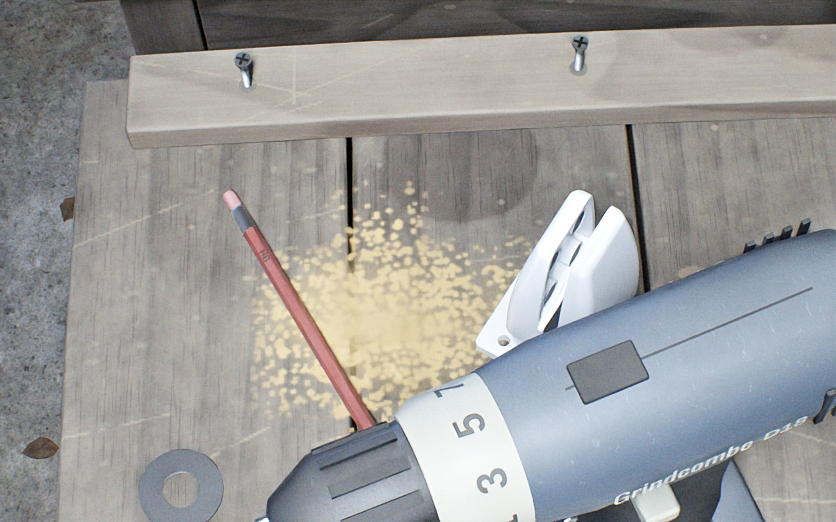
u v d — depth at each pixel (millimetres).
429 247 760
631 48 785
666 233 759
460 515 480
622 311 502
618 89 774
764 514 695
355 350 740
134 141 781
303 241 763
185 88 783
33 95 1765
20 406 1596
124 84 807
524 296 663
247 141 786
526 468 481
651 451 487
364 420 714
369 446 487
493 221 765
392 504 479
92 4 1819
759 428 499
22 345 1627
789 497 698
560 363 488
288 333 742
